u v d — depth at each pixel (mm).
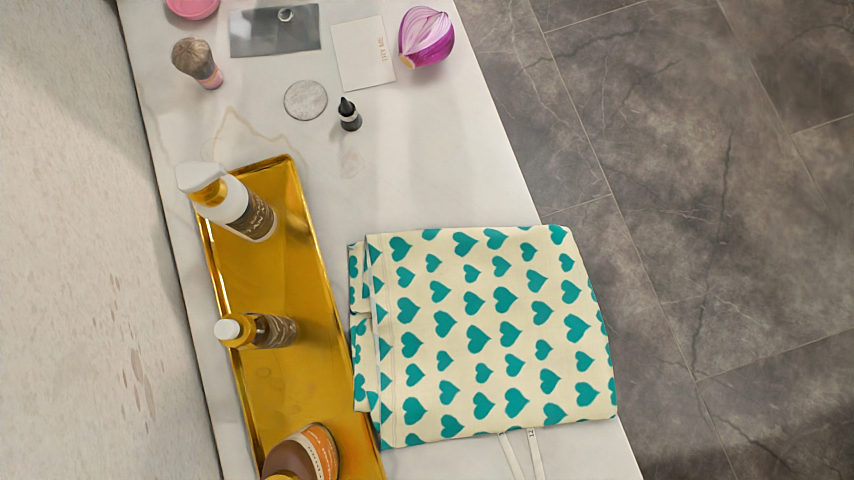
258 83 636
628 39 1627
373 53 638
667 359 1412
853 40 1603
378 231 590
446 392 537
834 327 1417
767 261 1462
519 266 568
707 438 1365
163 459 465
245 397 546
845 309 1427
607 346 544
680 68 1600
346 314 571
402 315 558
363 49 640
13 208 383
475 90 625
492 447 536
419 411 528
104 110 568
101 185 512
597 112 1577
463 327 557
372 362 550
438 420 528
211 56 589
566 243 576
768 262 1461
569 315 555
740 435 1364
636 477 525
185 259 590
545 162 1547
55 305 393
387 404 527
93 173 505
